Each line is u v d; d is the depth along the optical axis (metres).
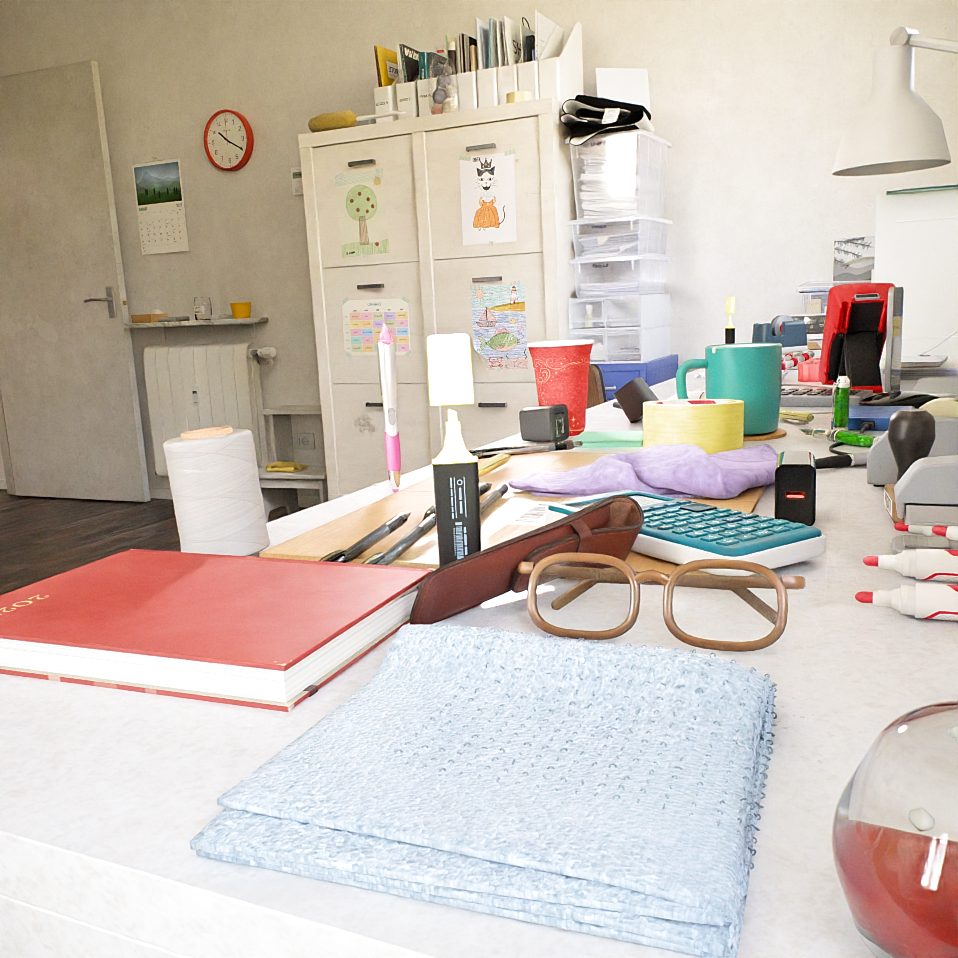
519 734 0.337
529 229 3.270
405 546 0.602
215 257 4.484
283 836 0.282
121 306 4.629
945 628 0.447
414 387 3.591
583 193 3.253
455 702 0.365
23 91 4.613
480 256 3.374
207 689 0.408
